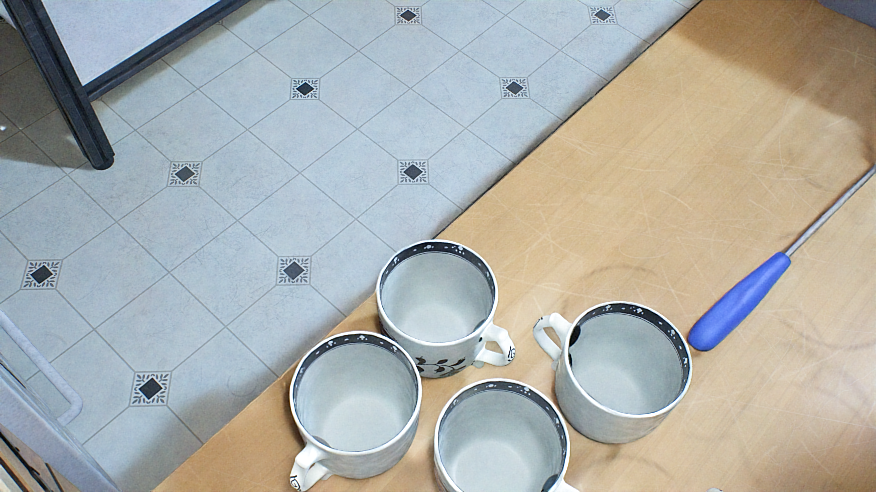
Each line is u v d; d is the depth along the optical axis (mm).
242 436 464
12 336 1230
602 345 477
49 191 1655
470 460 451
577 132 594
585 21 1974
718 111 609
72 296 1528
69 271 1557
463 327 494
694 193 568
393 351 428
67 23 1582
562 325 435
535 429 438
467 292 487
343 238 1617
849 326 515
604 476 459
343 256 1594
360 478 431
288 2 1976
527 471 448
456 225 547
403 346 437
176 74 1838
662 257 538
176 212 1637
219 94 1810
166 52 1621
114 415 1408
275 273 1569
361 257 1594
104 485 999
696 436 473
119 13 1602
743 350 504
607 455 465
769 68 635
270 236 1614
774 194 569
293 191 1675
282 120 1776
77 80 1495
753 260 539
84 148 1628
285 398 477
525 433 447
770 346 506
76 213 1628
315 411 454
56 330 1490
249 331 1501
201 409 1418
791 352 504
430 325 494
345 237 1618
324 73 1855
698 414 480
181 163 1704
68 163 1694
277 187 1679
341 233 1623
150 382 1442
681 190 569
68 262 1567
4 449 586
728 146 592
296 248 1601
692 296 523
